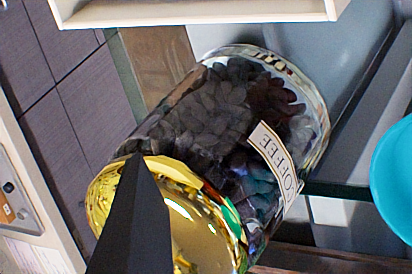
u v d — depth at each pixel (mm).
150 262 128
